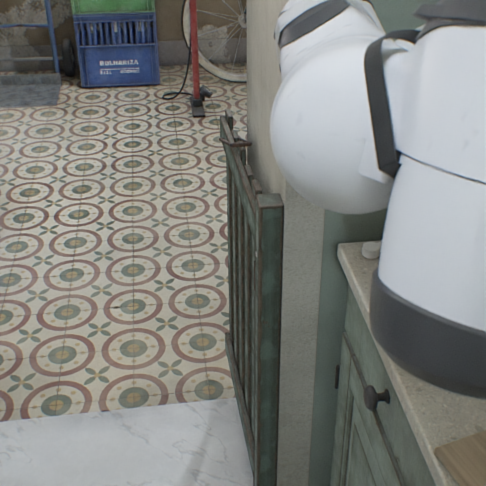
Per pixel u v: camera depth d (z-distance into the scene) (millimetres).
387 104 370
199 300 2326
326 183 403
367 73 382
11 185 2976
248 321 1539
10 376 2034
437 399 883
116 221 2738
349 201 408
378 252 1135
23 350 2125
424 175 341
